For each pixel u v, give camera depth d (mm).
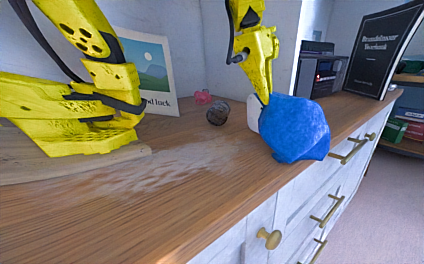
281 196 341
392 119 1901
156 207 205
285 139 307
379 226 1284
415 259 1094
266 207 309
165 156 295
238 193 232
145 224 185
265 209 309
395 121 1877
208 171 268
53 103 245
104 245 165
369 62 746
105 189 224
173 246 168
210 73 625
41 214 192
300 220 509
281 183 281
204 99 550
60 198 209
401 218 1359
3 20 379
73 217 188
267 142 318
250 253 332
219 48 568
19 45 386
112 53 244
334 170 627
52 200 206
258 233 320
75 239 169
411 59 1995
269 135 316
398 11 660
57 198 209
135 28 461
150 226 184
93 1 253
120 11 442
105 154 262
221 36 548
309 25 959
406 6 646
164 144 328
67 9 216
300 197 459
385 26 688
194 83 617
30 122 243
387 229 1266
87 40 225
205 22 558
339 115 541
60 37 403
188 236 177
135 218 191
